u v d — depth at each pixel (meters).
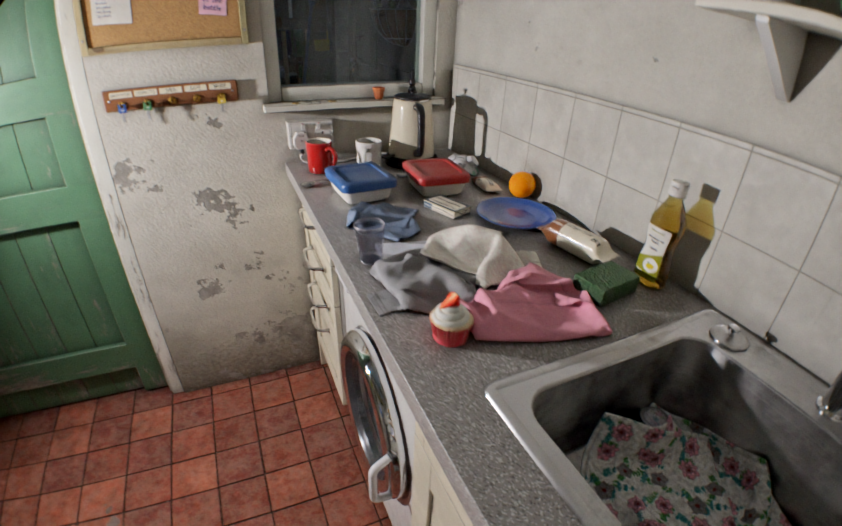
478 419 0.546
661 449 0.651
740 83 0.662
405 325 0.704
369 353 1.002
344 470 1.467
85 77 1.082
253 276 1.598
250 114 1.319
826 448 0.524
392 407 0.937
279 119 1.363
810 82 0.559
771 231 0.660
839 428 0.525
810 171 0.585
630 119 0.879
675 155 0.801
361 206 1.074
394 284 0.770
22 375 1.443
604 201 0.993
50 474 1.338
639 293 0.815
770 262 0.671
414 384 0.593
